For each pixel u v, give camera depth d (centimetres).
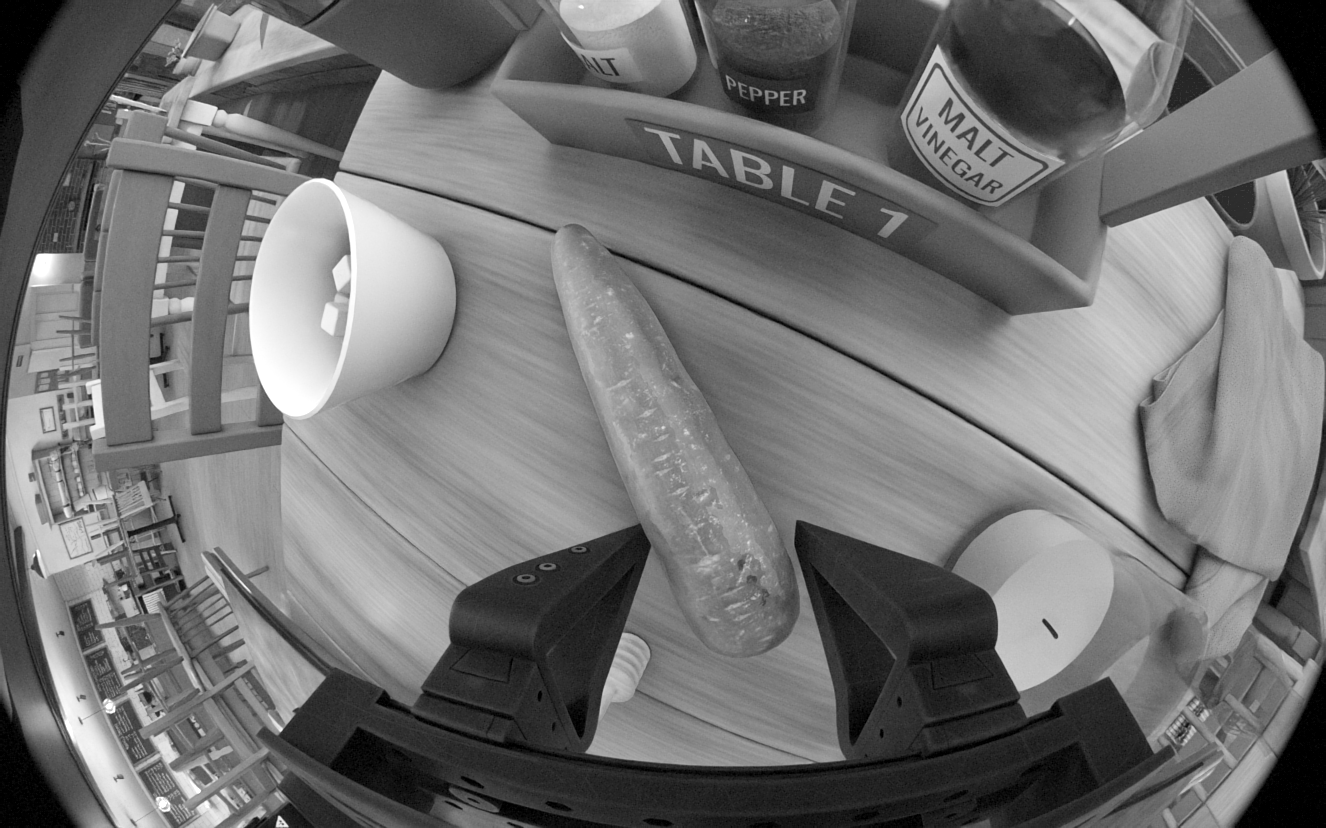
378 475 19.6
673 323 14.4
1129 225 8.8
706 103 12.5
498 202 15.7
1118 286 9.4
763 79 8.4
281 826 13.2
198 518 213.2
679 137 10.3
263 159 54.2
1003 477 11.9
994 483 12.0
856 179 8.6
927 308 12.1
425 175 16.6
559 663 9.5
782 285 13.3
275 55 39.3
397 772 5.2
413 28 10.2
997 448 11.9
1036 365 11.1
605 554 10.4
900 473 13.0
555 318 15.6
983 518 12.2
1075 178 7.4
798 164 9.3
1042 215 9.4
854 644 8.9
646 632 16.4
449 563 18.9
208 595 114.4
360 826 17.1
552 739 6.7
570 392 15.8
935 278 11.9
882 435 13.0
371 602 21.8
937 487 12.7
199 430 34.5
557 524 16.7
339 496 21.0
